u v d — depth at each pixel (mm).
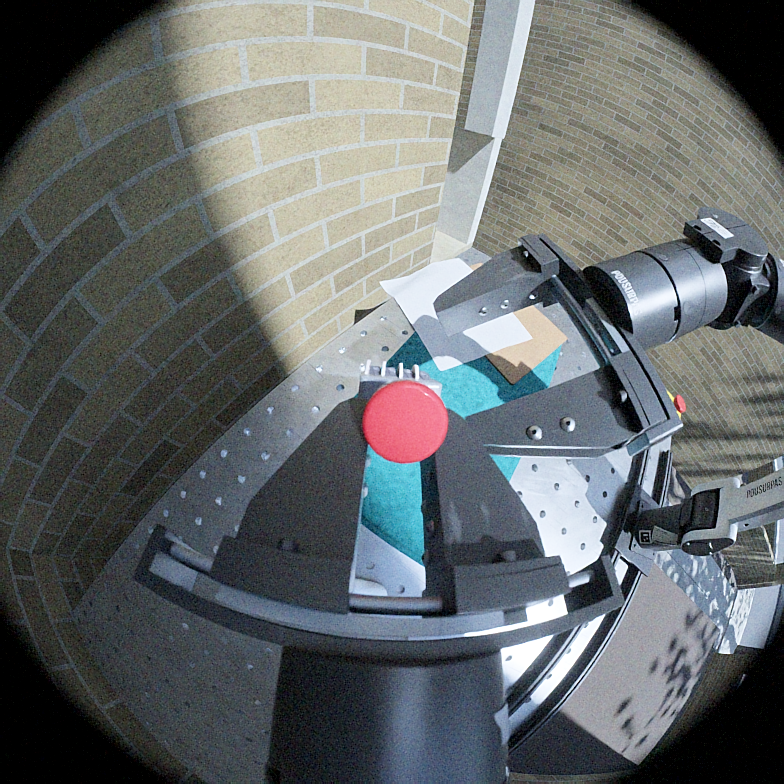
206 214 262
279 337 582
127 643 118
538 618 224
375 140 370
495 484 82
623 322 90
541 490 318
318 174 356
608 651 533
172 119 115
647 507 267
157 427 402
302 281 525
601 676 450
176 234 243
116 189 124
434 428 85
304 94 208
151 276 249
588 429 84
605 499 307
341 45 152
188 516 265
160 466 453
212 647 173
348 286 662
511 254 143
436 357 411
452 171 1475
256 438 333
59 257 101
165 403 396
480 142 1163
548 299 143
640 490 286
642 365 79
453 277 510
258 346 542
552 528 290
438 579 60
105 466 300
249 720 111
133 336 271
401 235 676
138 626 148
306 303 582
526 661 189
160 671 114
